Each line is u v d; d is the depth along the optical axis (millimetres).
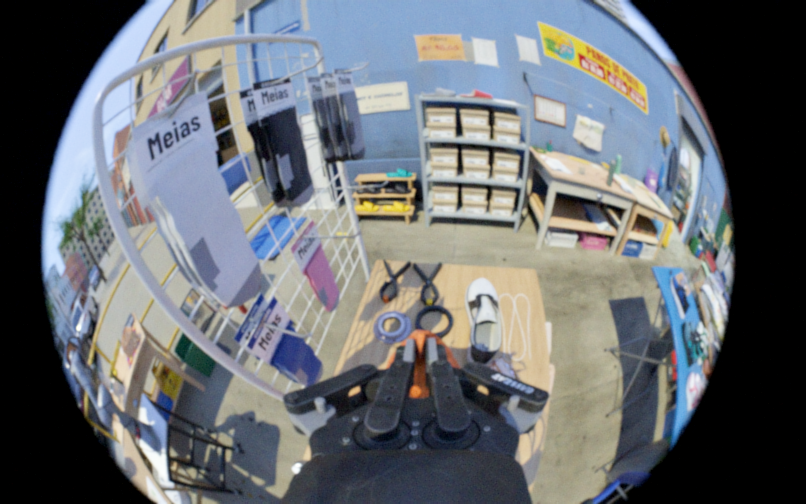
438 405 76
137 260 116
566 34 624
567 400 754
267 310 300
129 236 102
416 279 774
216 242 173
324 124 444
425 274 785
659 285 388
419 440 60
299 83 1829
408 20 1183
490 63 1331
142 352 531
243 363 1259
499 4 733
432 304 684
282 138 285
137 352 476
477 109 1470
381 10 1119
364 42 1437
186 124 110
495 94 1548
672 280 298
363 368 117
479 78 1485
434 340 156
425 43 1355
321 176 2501
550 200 1429
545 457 510
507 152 1599
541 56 1034
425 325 637
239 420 894
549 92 1290
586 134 1338
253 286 227
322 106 420
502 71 1349
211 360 1189
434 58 1457
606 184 1144
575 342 1033
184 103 95
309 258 467
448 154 1715
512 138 1448
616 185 1138
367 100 1897
